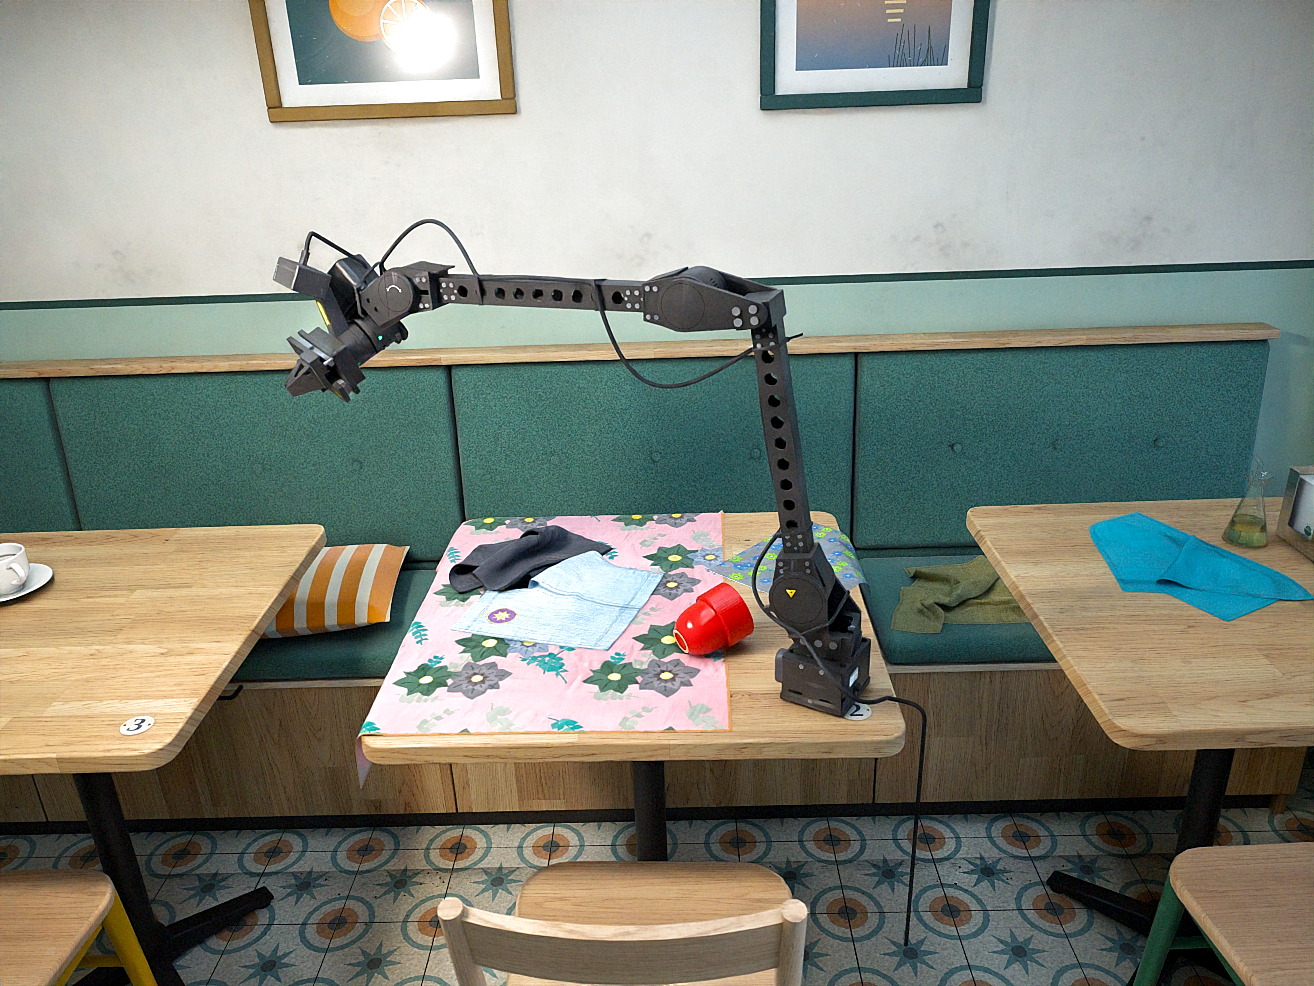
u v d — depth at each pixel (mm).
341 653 2008
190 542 1856
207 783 2135
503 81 1997
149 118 2049
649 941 901
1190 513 1826
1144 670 1370
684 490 2268
